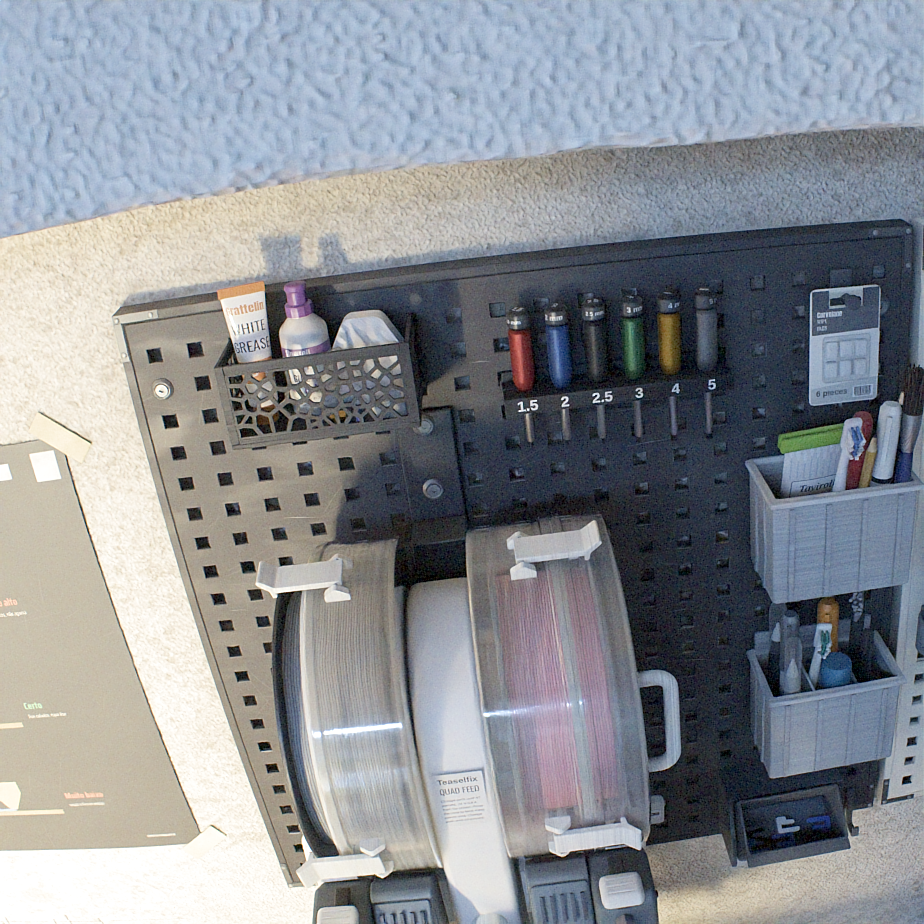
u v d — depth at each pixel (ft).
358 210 2.261
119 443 2.406
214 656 2.620
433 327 2.330
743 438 2.562
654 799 2.474
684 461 2.566
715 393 2.488
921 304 2.474
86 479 2.431
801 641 2.846
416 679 2.030
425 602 2.162
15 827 2.867
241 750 2.761
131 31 0.629
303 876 1.926
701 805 3.081
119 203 0.681
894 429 2.369
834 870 3.417
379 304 2.288
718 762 3.012
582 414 2.474
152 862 3.001
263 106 0.668
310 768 1.972
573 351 2.403
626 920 2.049
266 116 0.672
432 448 2.435
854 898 3.505
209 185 0.688
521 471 2.595
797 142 2.334
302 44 0.655
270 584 1.998
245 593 2.551
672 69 0.699
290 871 2.989
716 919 3.441
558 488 2.549
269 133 0.677
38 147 0.651
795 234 2.356
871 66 0.717
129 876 3.017
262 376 2.203
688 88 0.706
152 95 0.651
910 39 0.712
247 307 2.143
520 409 2.324
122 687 2.695
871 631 2.679
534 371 2.330
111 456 2.417
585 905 2.087
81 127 0.651
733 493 2.624
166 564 2.564
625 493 2.581
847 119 0.733
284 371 2.311
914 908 3.591
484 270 2.291
